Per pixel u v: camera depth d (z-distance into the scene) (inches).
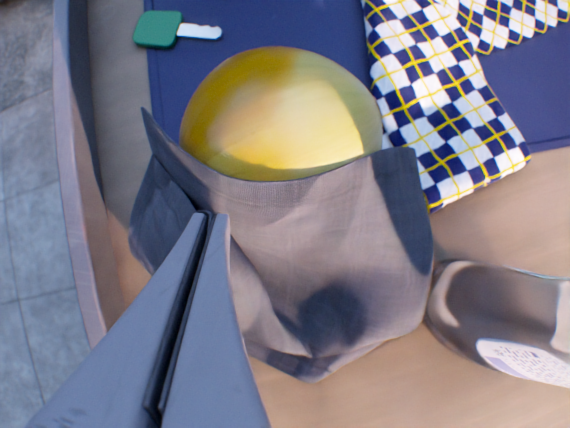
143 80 8.15
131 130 8.00
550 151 7.52
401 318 6.02
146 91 8.11
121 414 2.40
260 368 7.26
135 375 2.71
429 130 7.44
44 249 35.05
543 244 7.27
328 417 7.07
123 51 8.28
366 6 7.68
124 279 7.60
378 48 7.40
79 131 7.20
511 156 6.96
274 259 6.62
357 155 4.95
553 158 7.49
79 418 2.32
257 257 6.89
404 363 7.14
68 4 7.40
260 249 6.10
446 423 6.91
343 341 6.50
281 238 5.37
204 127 4.90
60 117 6.96
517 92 7.67
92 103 8.12
